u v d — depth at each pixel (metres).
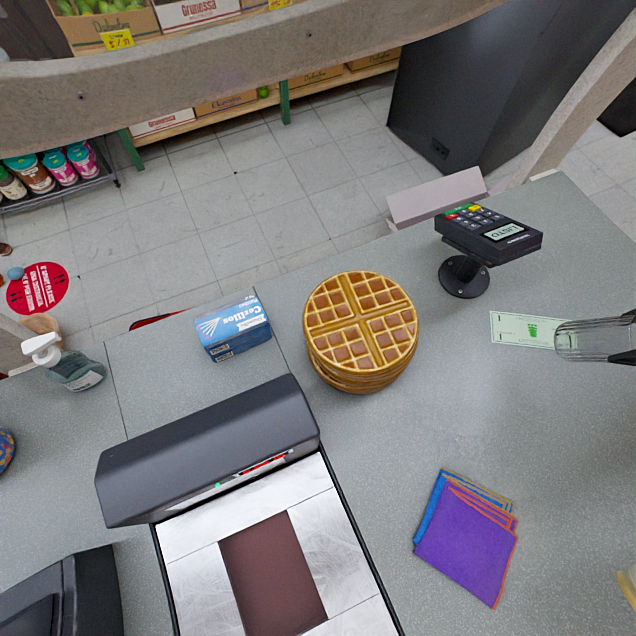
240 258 1.955
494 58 1.560
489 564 0.579
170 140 2.288
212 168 2.195
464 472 0.645
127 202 2.107
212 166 2.201
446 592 0.578
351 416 0.683
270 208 2.078
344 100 2.404
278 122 2.334
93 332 1.804
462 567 0.578
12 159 1.881
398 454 0.657
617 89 0.756
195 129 2.321
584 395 0.692
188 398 0.700
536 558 0.595
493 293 0.776
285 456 0.562
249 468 0.506
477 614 0.569
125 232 2.027
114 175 2.077
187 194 2.123
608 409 0.682
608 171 2.144
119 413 0.691
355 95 2.422
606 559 0.598
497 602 0.569
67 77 0.378
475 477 0.641
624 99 2.324
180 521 0.620
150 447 0.515
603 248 0.815
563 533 0.608
